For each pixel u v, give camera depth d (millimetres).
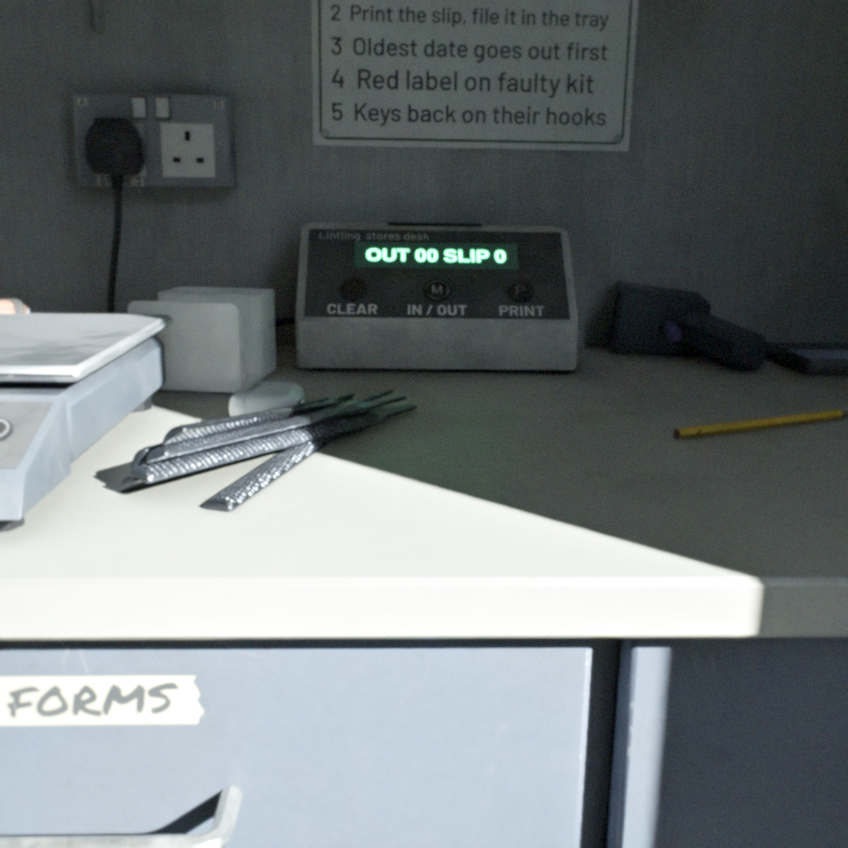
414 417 670
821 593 398
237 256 967
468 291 843
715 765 447
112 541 426
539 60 931
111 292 918
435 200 962
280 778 440
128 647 421
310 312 825
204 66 922
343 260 854
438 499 492
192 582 387
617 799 456
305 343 825
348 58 923
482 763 442
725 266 989
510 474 538
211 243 963
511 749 441
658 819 453
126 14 908
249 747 435
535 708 436
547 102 940
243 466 545
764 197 974
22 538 428
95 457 558
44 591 384
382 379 804
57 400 474
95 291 970
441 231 876
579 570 402
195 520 455
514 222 970
